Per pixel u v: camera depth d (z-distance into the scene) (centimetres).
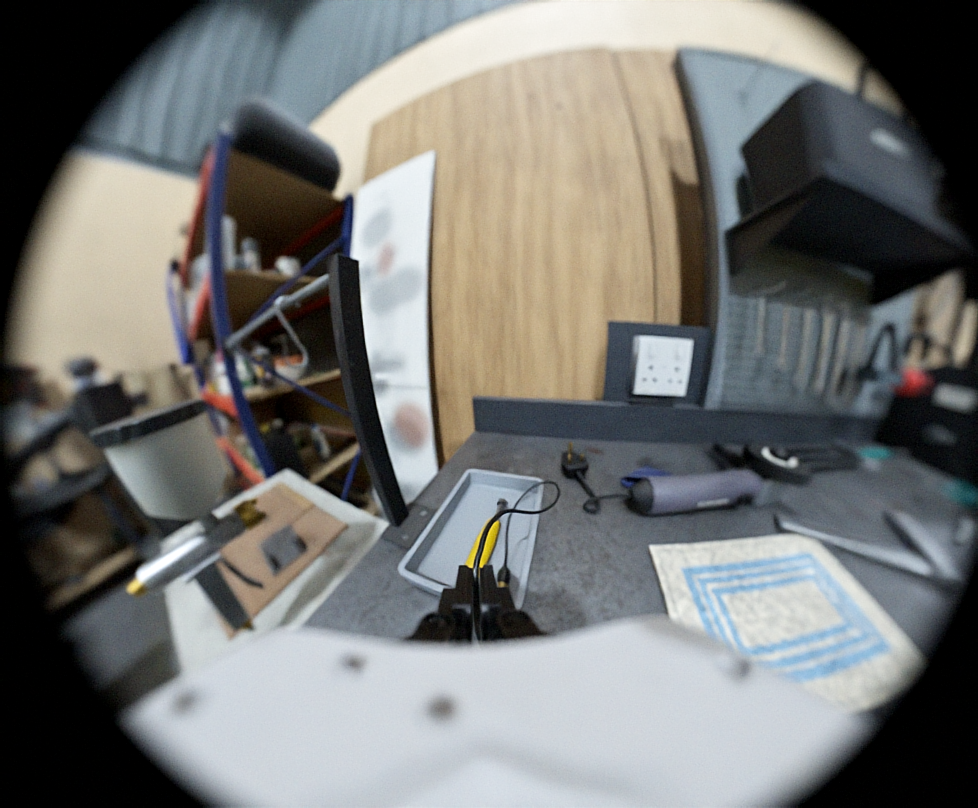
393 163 58.4
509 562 21.2
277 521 32.3
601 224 48.8
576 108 36.7
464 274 64.6
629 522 25.0
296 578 22.3
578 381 63.5
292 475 50.4
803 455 26.7
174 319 39.9
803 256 19.8
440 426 82.6
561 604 16.0
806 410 28.5
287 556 25.0
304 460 85.3
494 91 39.8
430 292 69.6
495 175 52.0
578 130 39.8
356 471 139.7
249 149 23.0
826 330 19.1
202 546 8.9
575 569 19.7
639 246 47.5
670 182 38.9
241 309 64.2
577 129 39.8
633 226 46.2
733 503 20.9
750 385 33.8
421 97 45.3
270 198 45.1
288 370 70.7
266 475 49.2
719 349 34.4
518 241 57.1
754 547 14.8
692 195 38.0
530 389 68.5
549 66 31.2
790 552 11.8
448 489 35.1
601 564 19.8
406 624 13.9
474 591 7.9
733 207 23.3
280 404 131.0
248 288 48.4
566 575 19.2
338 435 115.8
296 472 65.4
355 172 68.3
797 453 27.8
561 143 43.0
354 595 15.8
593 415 48.4
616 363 45.4
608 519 26.3
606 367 46.3
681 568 16.3
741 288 28.5
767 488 18.8
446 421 81.1
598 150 40.9
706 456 36.3
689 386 41.3
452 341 72.0
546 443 50.0
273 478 47.4
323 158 45.1
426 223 59.4
